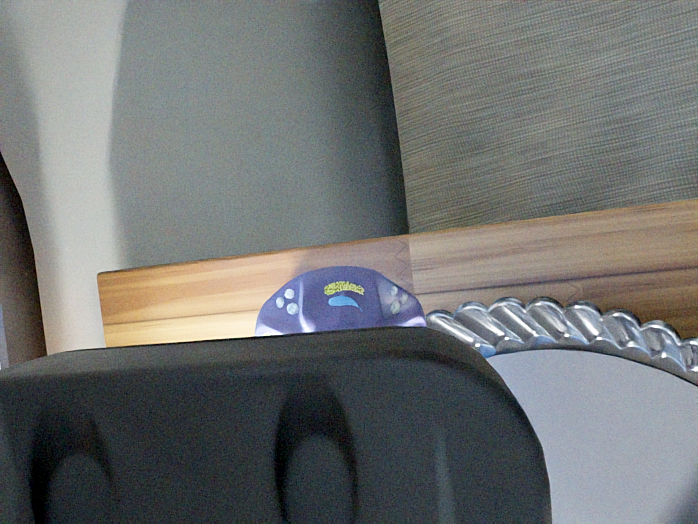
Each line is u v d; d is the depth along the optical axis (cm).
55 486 8.0
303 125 71.6
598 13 63.4
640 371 43.4
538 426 45.3
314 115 72.8
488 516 7.9
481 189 69.0
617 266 43.5
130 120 57.6
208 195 62.7
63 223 53.1
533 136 66.2
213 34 64.1
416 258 47.0
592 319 42.0
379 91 80.4
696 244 42.1
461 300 46.3
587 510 44.8
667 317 42.9
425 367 7.8
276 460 7.9
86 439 7.9
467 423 7.9
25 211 51.2
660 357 43.1
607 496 44.4
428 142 69.5
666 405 43.1
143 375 7.8
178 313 52.3
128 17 58.0
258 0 68.2
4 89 50.6
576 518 45.0
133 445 7.8
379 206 79.3
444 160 69.4
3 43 50.7
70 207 53.6
